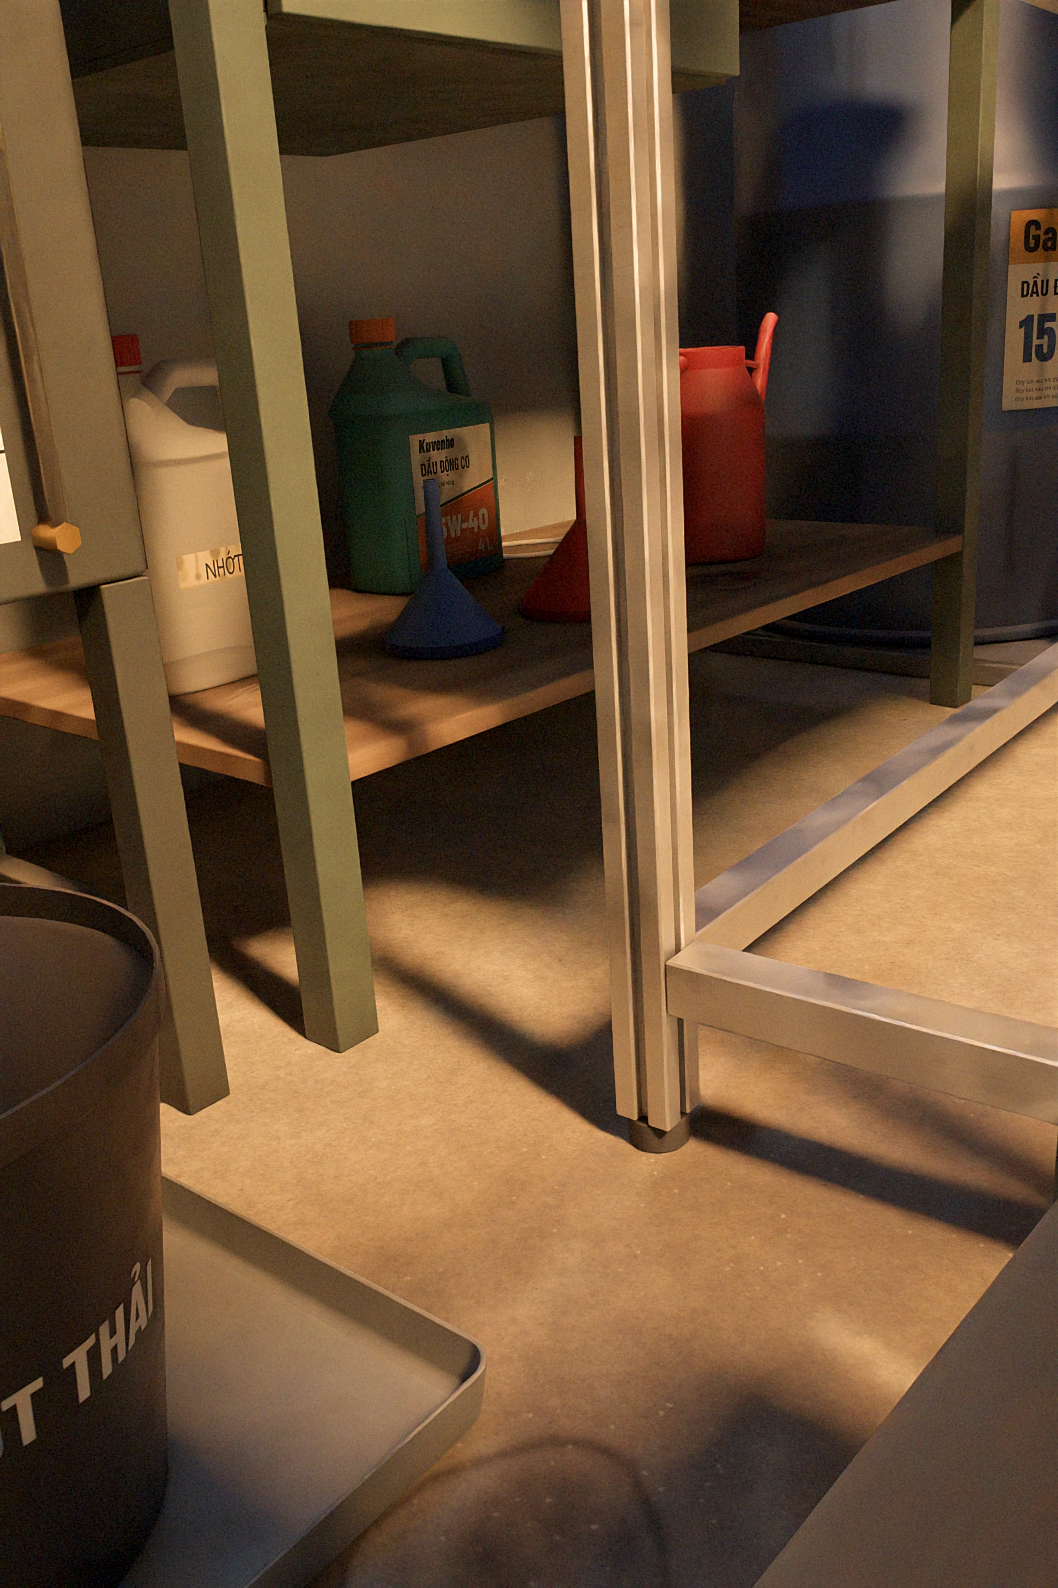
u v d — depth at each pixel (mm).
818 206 1818
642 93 678
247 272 845
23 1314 501
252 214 841
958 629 1720
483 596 1501
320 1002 1019
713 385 1539
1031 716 1336
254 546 913
